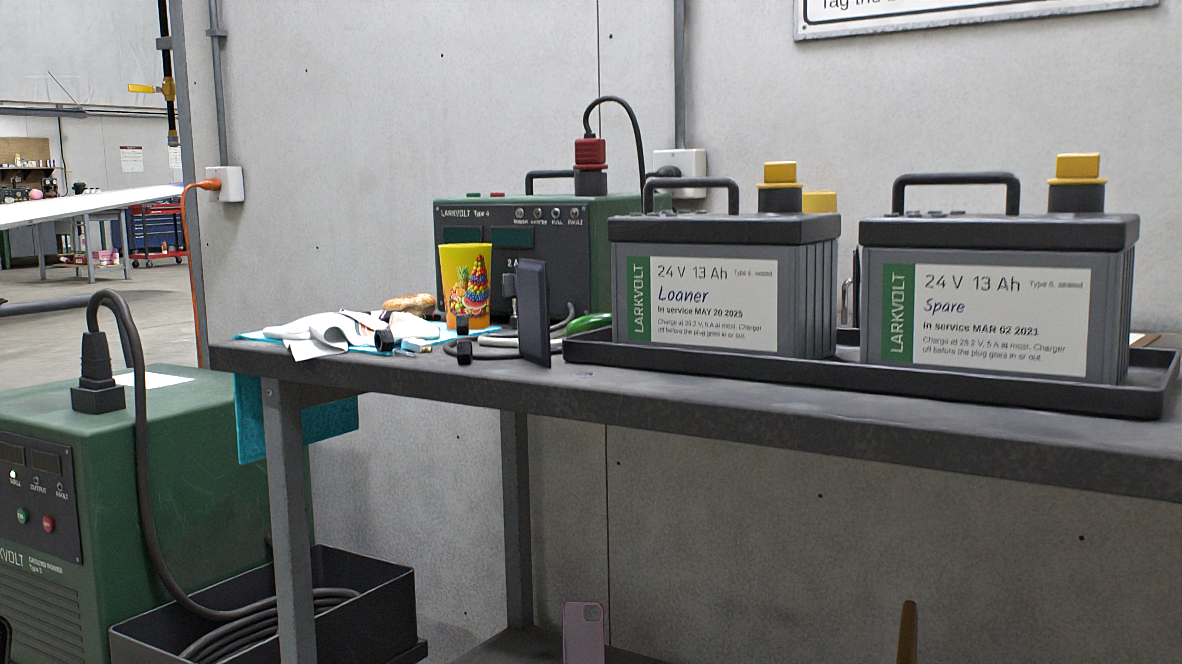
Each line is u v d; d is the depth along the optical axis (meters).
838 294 1.664
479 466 2.154
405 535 2.308
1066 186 1.005
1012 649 1.586
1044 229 0.982
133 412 1.905
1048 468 0.857
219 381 2.186
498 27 1.971
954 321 1.044
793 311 1.140
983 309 1.026
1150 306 1.416
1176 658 1.458
